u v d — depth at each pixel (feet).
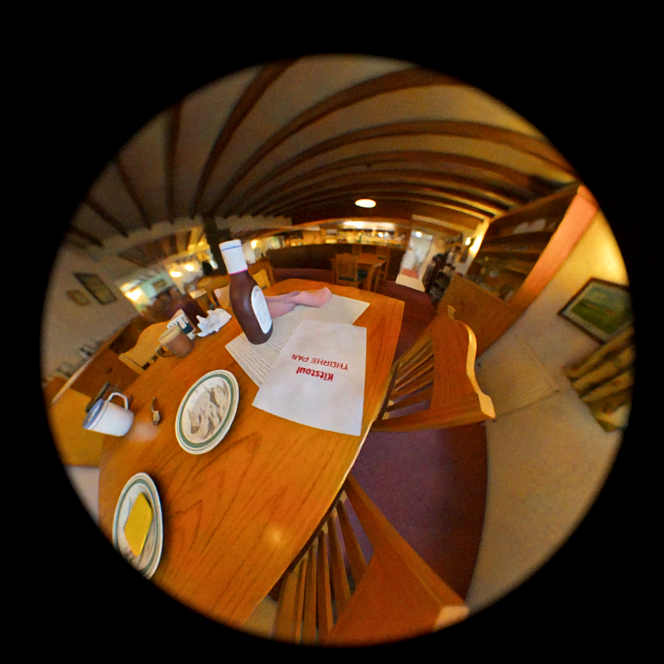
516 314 1.693
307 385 0.677
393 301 1.575
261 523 0.189
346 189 4.153
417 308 6.904
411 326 5.334
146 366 1.436
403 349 4.225
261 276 2.020
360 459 1.971
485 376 2.606
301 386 0.669
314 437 0.492
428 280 9.717
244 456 0.381
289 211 7.319
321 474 0.376
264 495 0.279
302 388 0.662
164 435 0.293
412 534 0.744
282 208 6.290
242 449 0.402
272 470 0.364
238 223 5.956
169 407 0.422
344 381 0.709
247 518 0.189
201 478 0.241
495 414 1.726
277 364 0.766
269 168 1.894
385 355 0.862
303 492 0.315
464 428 2.107
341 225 12.633
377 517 0.271
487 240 2.500
